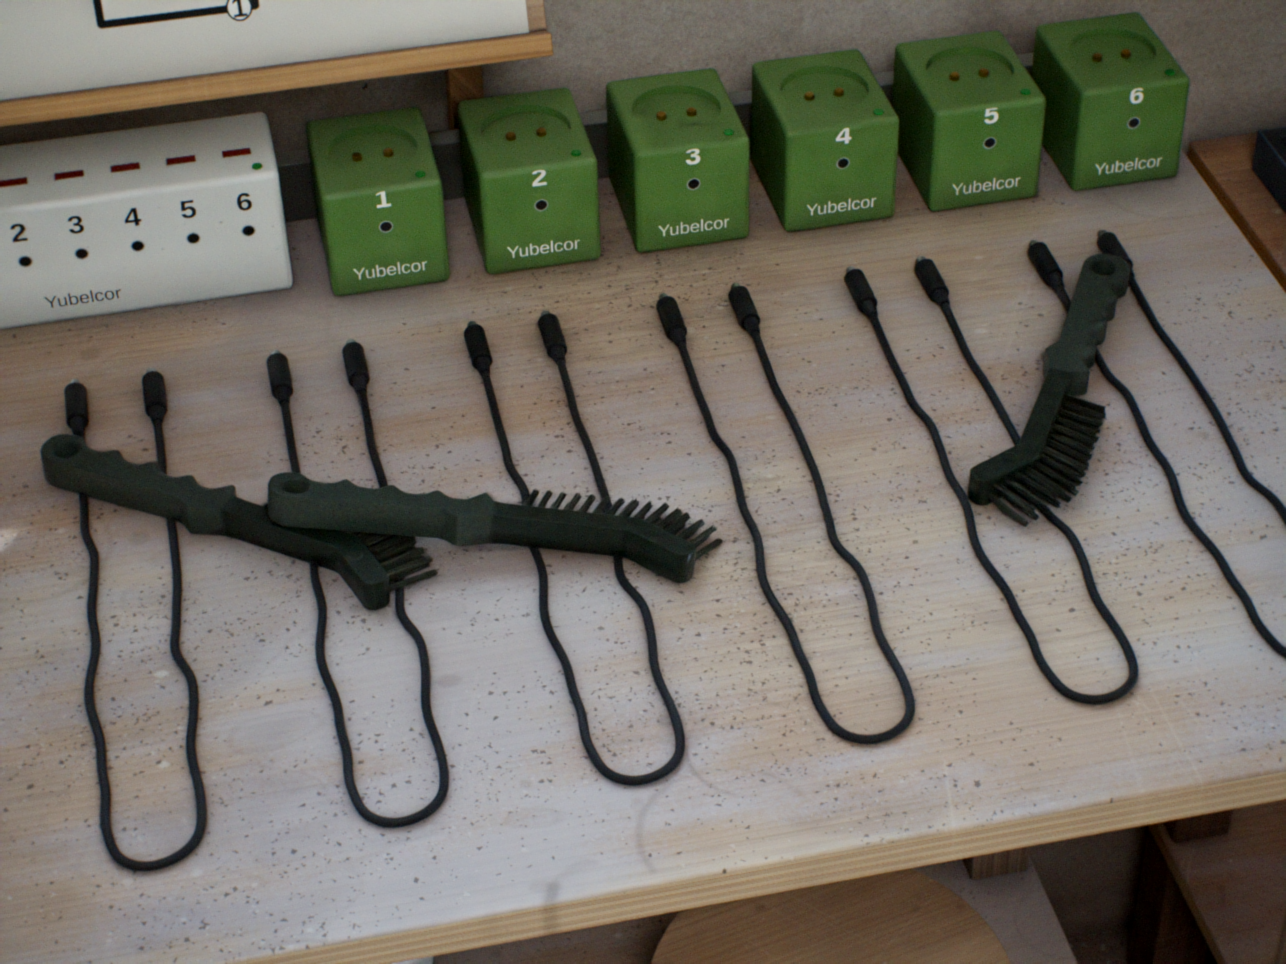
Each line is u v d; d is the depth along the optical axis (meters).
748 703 1.158
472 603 1.215
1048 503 1.264
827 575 1.225
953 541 1.243
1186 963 2.089
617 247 1.450
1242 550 1.233
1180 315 1.386
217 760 1.137
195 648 1.195
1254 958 1.892
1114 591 1.212
